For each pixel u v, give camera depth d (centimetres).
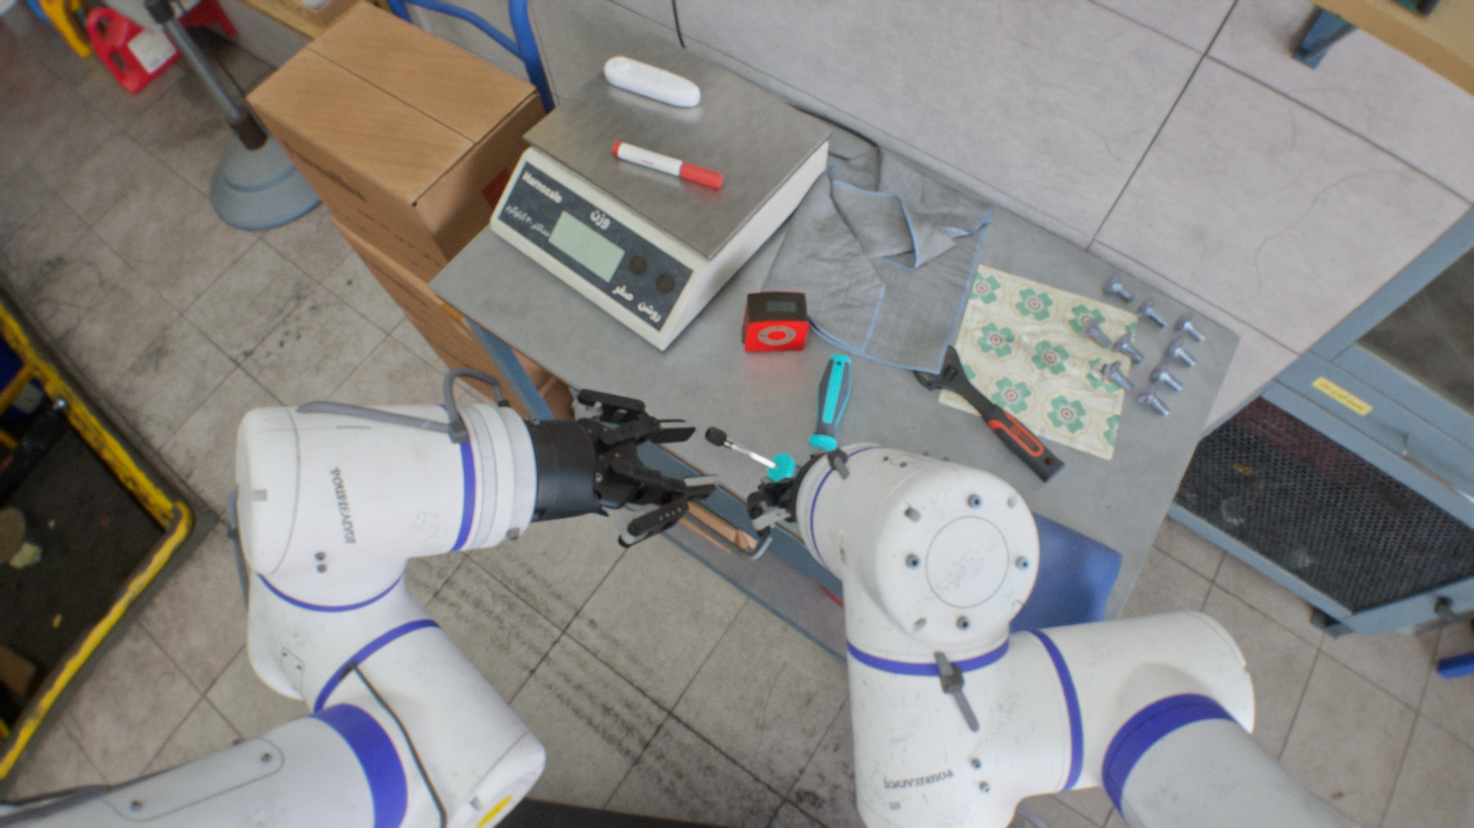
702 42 106.9
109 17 207.8
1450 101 55.0
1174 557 164.0
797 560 89.2
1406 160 61.4
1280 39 61.0
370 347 185.5
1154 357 88.4
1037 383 86.7
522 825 122.5
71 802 33.5
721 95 92.3
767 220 90.4
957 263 93.6
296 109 99.8
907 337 89.1
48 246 200.8
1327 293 77.6
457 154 95.6
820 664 154.8
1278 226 75.5
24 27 249.7
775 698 152.0
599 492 55.6
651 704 151.4
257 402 179.1
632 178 86.7
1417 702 149.3
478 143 97.1
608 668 154.3
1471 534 107.8
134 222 203.6
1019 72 80.7
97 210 205.9
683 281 84.5
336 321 188.7
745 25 99.4
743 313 90.6
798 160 87.9
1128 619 48.1
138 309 190.8
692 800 144.0
